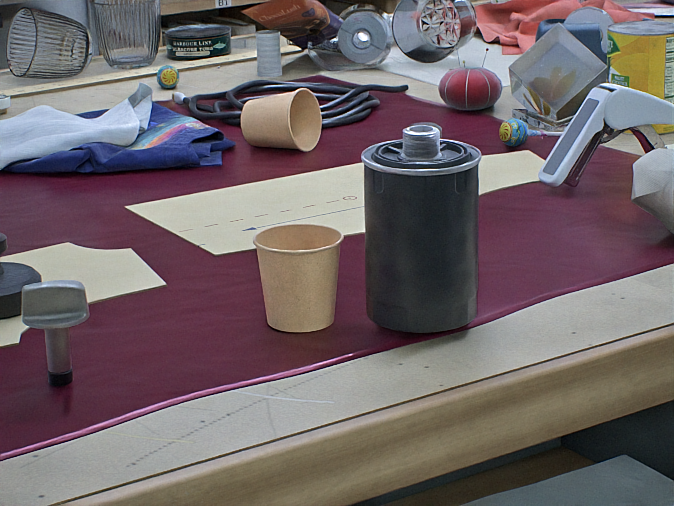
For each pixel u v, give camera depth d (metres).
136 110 1.682
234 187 1.484
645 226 1.327
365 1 4.102
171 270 1.262
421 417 0.989
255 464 0.930
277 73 1.982
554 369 1.042
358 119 1.726
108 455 0.937
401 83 1.914
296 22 1.984
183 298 1.196
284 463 0.941
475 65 1.999
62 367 1.036
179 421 0.980
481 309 1.149
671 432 1.789
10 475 0.916
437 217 1.058
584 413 1.065
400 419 0.981
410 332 1.109
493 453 1.029
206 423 0.976
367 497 0.981
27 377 1.057
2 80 2.021
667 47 1.602
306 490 0.954
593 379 1.062
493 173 1.498
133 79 1.996
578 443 1.931
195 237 1.338
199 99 1.820
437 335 1.102
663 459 1.809
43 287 1.020
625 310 1.138
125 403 1.008
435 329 1.083
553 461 1.874
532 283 1.199
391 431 0.979
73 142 1.589
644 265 1.229
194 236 1.341
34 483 0.905
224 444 0.946
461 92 1.730
